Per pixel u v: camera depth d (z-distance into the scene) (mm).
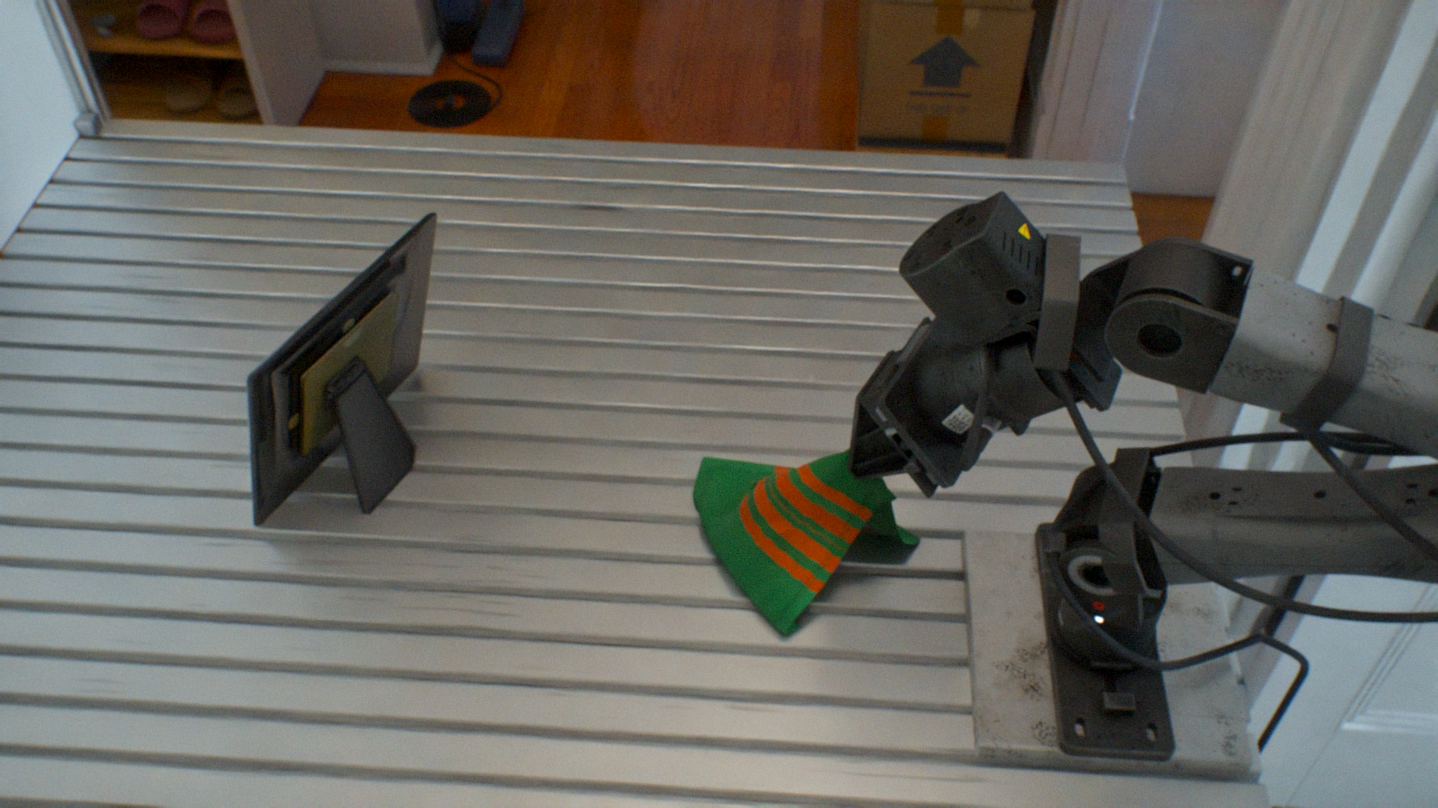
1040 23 2784
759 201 1318
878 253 1265
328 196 1329
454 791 883
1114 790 886
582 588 996
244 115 2860
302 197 1318
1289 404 705
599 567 1010
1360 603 1493
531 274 1241
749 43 3194
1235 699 914
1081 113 2514
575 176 1344
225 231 1281
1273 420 1364
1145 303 703
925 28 2499
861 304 1215
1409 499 749
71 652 960
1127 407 1128
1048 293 738
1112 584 841
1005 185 1339
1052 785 889
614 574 1005
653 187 1342
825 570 967
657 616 979
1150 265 724
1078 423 755
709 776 892
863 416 890
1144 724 889
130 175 1341
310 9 3005
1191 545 808
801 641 965
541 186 1333
